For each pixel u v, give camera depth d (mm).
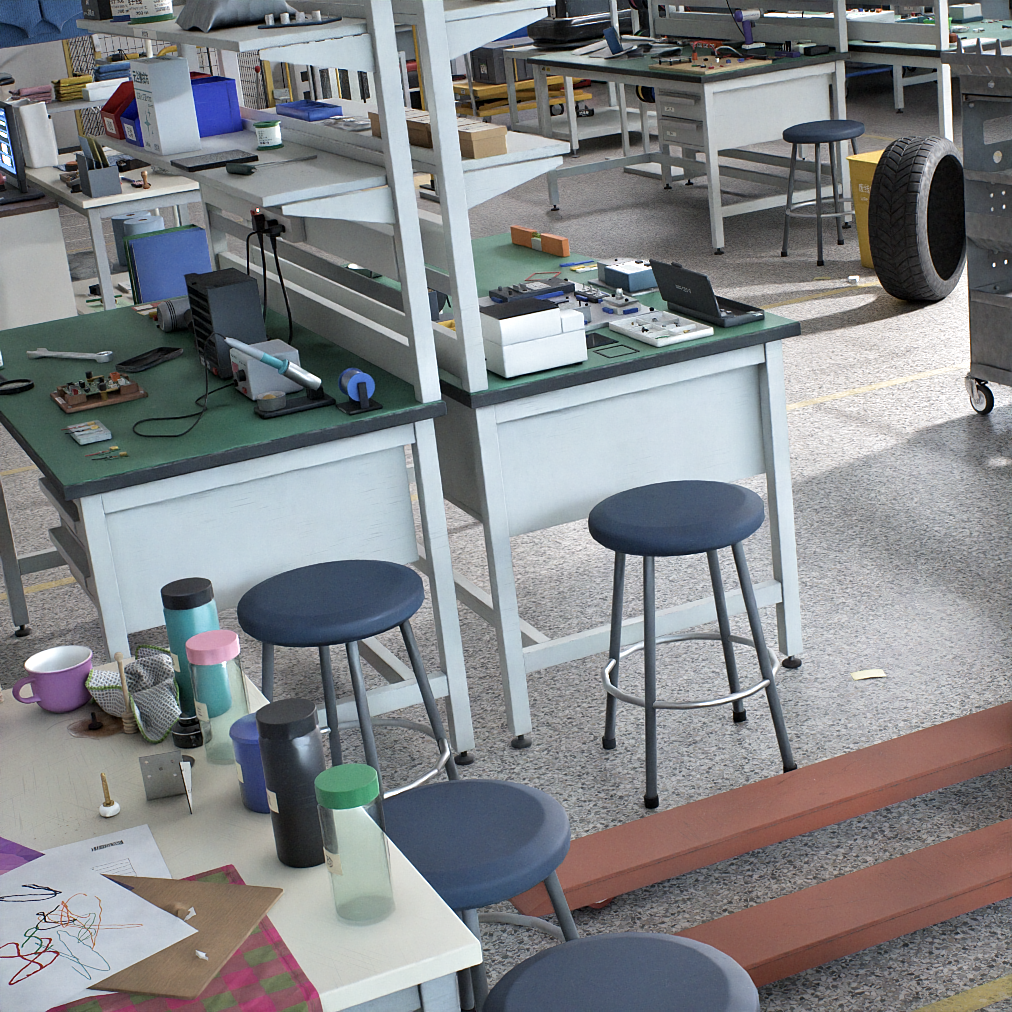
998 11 11506
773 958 3067
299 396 3931
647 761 3746
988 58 5388
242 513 3750
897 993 3082
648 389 4042
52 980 1964
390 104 3593
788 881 3444
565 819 2820
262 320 4120
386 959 1942
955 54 5501
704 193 10063
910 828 3574
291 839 2128
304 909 2055
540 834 2766
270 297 4643
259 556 3786
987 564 4761
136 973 1960
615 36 9336
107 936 2036
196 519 3715
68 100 8739
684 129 8646
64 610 5187
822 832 3597
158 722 2520
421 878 2090
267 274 4662
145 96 4312
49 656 2662
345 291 4399
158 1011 1897
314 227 4139
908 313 7205
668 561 5028
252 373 3904
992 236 5654
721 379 4106
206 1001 1905
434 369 3760
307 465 3731
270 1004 1883
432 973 1941
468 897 2670
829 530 5112
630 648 3987
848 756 3687
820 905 3194
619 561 3859
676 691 4260
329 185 3628
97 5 4567
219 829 2251
